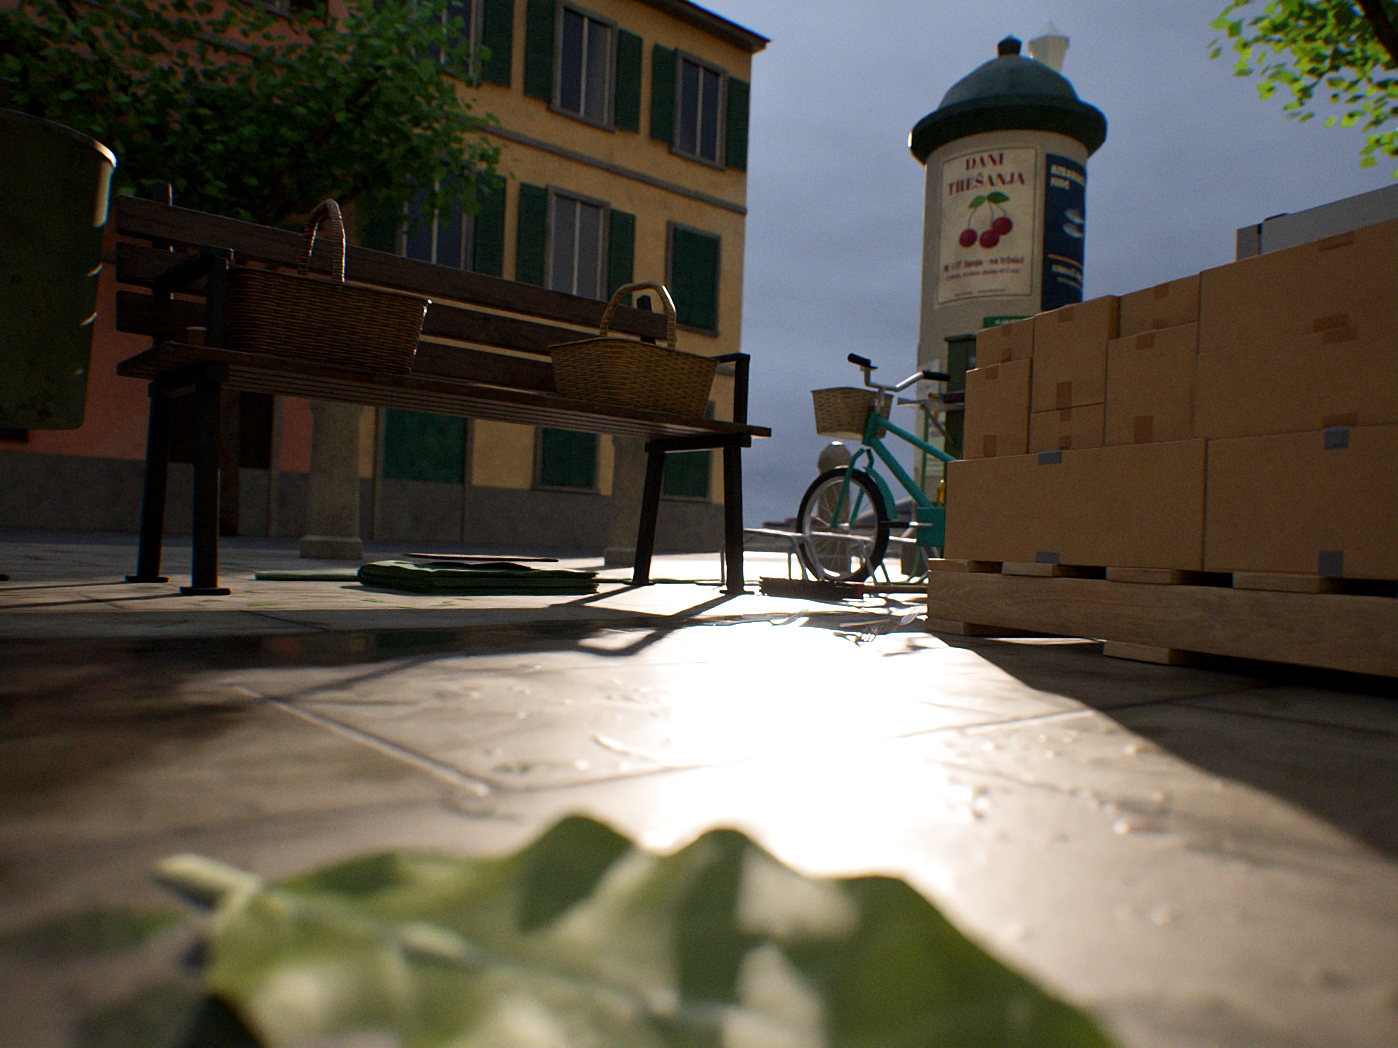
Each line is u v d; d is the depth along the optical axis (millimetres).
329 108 12580
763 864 318
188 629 1266
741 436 2778
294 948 306
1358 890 418
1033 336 1611
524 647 1215
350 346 2139
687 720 757
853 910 289
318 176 13500
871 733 733
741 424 2773
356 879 352
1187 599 1280
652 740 674
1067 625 1462
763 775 584
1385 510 1073
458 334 2677
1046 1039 245
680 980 275
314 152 12727
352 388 2199
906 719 802
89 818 446
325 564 3847
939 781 587
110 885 365
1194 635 1269
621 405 2592
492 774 560
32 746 583
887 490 3273
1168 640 1304
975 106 5651
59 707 707
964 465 1697
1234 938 358
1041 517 1530
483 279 2761
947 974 265
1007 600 1575
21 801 469
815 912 294
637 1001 268
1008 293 5654
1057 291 5694
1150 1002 303
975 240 5725
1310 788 609
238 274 2012
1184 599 1284
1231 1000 307
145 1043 256
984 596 1623
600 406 2478
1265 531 1196
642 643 1321
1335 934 366
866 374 3201
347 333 2132
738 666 1110
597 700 834
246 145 11958
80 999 278
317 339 2100
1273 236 2679
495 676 953
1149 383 1391
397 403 2423
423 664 1019
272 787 512
